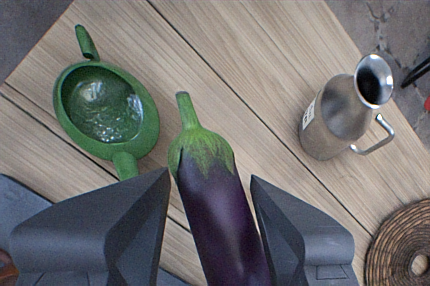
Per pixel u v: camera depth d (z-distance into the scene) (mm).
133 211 78
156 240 104
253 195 131
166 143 280
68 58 241
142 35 256
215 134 110
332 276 82
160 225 109
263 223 120
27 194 241
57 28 235
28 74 234
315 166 341
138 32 254
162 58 265
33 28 748
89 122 250
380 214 389
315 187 346
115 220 68
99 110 251
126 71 234
